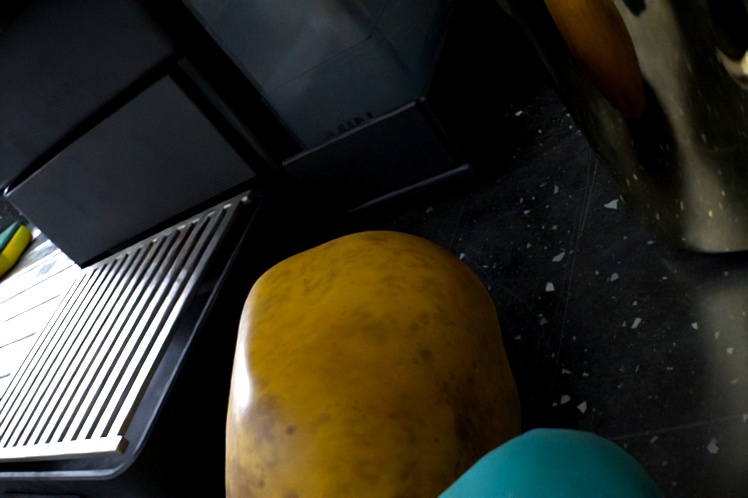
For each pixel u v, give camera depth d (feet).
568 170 0.811
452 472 0.426
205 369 0.753
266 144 0.928
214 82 0.872
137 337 0.819
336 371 0.438
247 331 0.514
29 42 0.877
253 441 0.423
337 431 0.410
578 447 0.175
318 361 0.446
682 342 0.543
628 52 0.436
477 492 0.173
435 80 0.840
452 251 0.840
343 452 0.404
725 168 0.481
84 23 0.833
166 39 0.830
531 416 0.591
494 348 0.523
